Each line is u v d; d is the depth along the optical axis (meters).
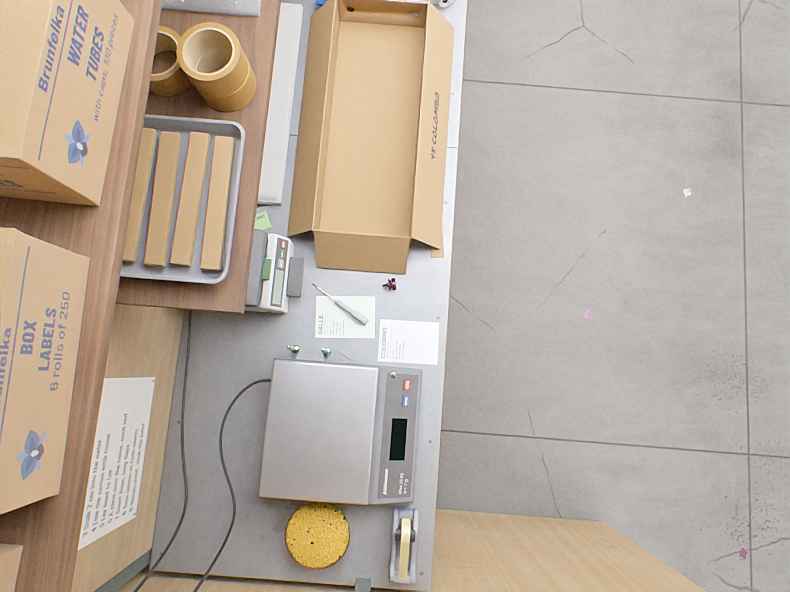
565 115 2.272
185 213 0.838
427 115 1.263
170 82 0.856
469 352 2.119
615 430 2.084
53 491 0.491
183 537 1.194
